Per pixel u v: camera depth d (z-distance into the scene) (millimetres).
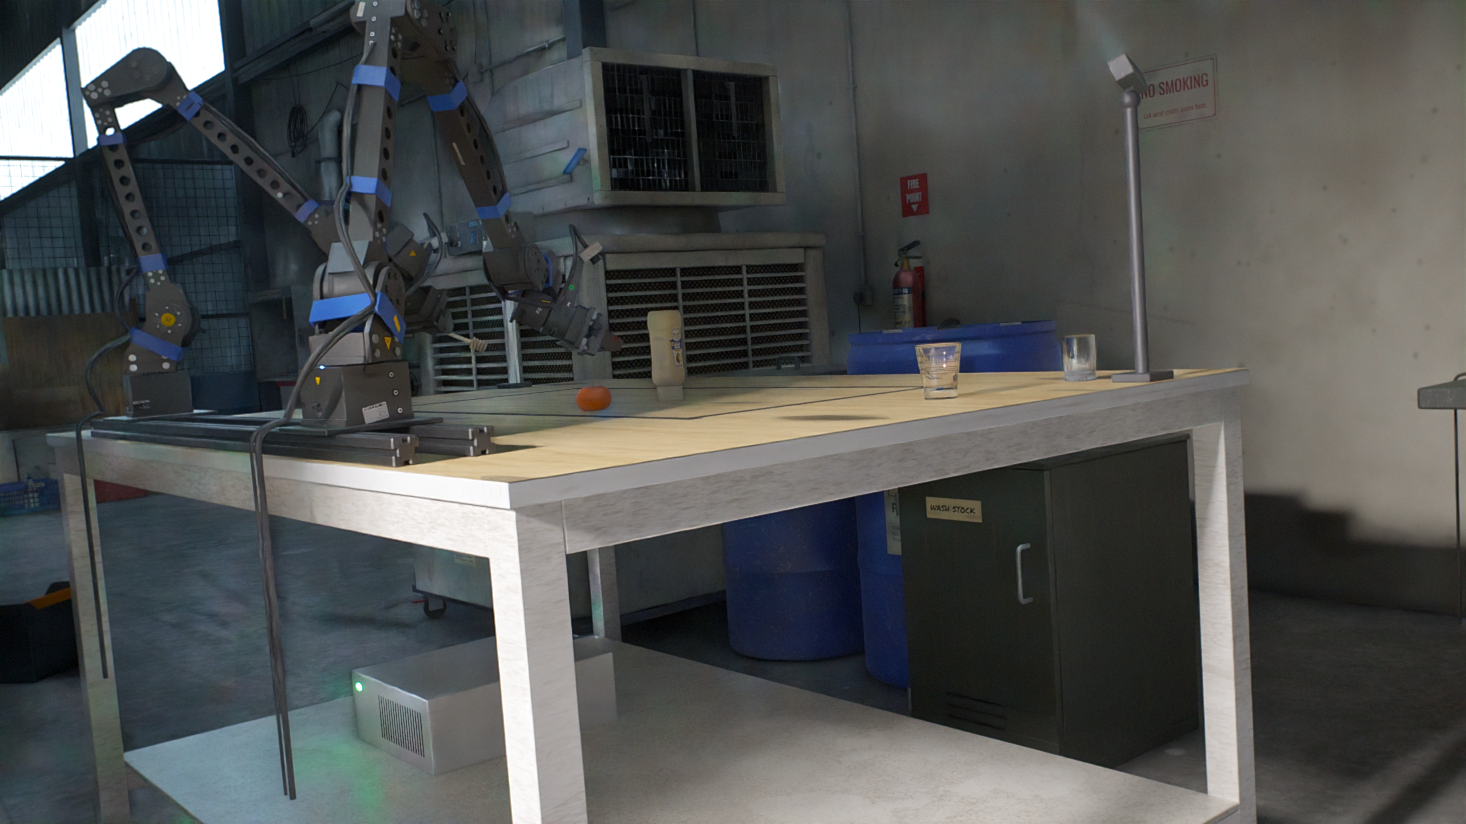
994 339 3199
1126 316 4417
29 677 4078
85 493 2009
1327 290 3878
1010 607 2627
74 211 14969
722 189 4384
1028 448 1553
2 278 9570
